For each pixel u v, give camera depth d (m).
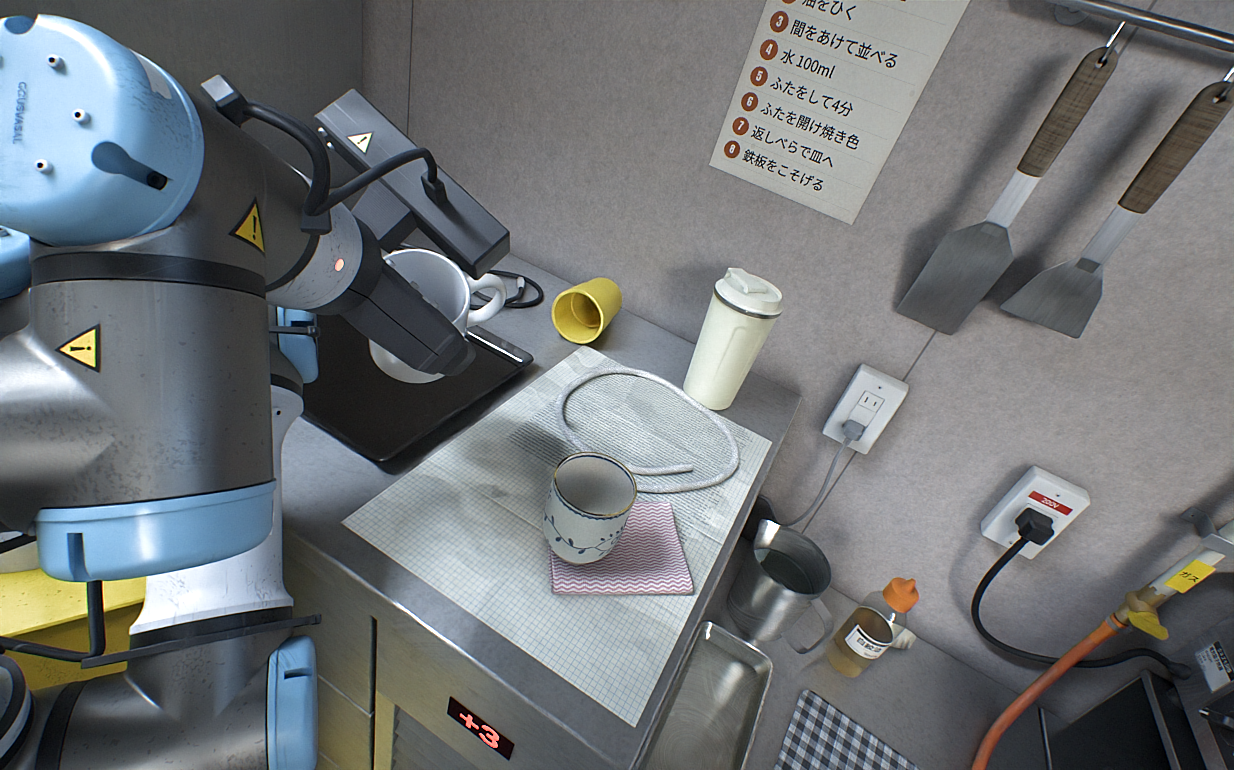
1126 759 0.874
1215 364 0.637
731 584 0.947
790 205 0.769
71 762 0.255
